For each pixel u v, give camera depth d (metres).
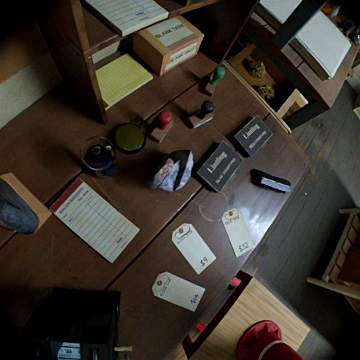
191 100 0.454
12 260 0.284
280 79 0.939
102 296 0.295
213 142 0.447
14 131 0.326
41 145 0.339
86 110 0.378
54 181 0.335
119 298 0.310
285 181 0.474
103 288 0.323
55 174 0.337
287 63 0.467
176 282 0.361
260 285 0.616
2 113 0.301
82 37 0.173
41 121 0.346
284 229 1.351
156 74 0.442
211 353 0.523
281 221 1.357
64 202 0.325
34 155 0.331
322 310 1.322
